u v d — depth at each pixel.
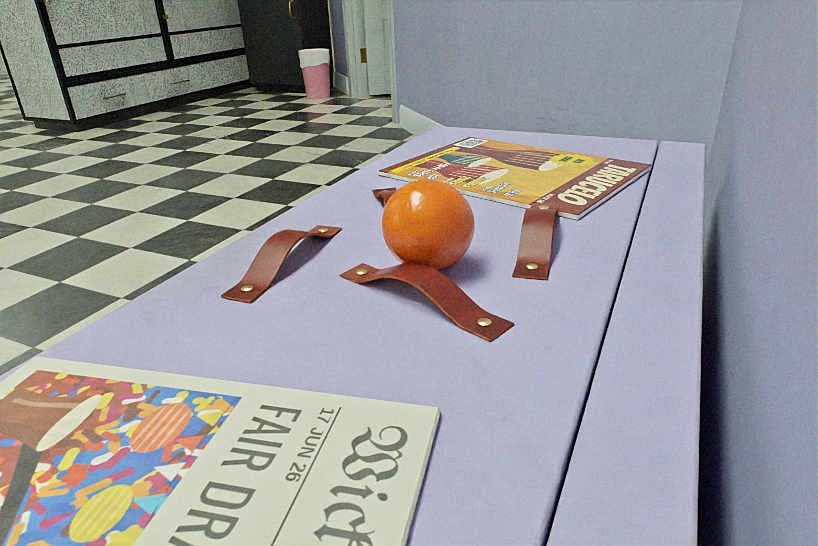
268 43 3.956
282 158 2.552
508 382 0.351
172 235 1.795
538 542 0.252
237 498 0.272
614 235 0.541
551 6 1.624
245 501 0.270
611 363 0.364
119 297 1.442
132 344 0.406
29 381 0.362
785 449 0.257
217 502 0.270
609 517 0.261
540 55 1.720
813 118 0.321
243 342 0.403
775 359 0.307
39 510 0.270
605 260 0.495
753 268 0.427
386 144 2.699
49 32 2.948
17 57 3.121
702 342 0.689
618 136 1.461
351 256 0.523
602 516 0.262
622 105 1.426
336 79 4.185
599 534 0.254
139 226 1.876
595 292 0.446
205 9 3.862
